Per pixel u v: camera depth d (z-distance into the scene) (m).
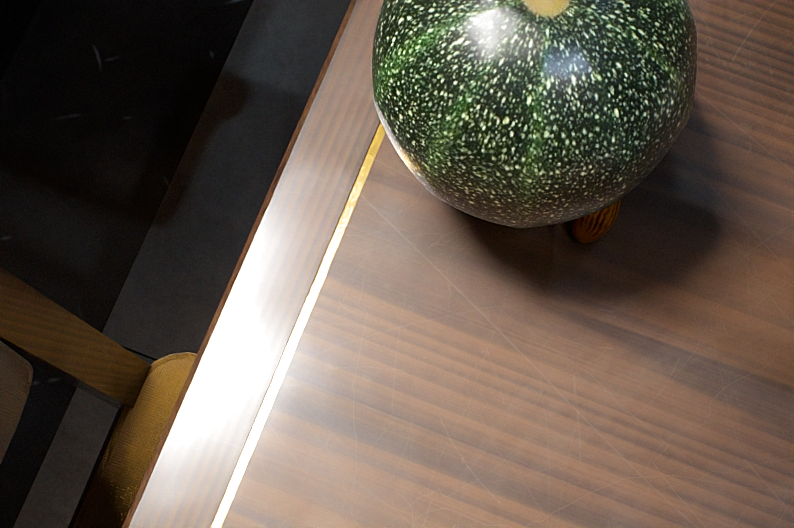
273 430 0.408
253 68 1.255
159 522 0.402
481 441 0.406
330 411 0.409
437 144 0.343
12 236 1.216
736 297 0.415
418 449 0.405
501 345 0.413
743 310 0.414
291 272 0.422
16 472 1.158
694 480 0.401
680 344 0.412
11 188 1.229
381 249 0.423
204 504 0.403
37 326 0.571
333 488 0.403
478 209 0.360
